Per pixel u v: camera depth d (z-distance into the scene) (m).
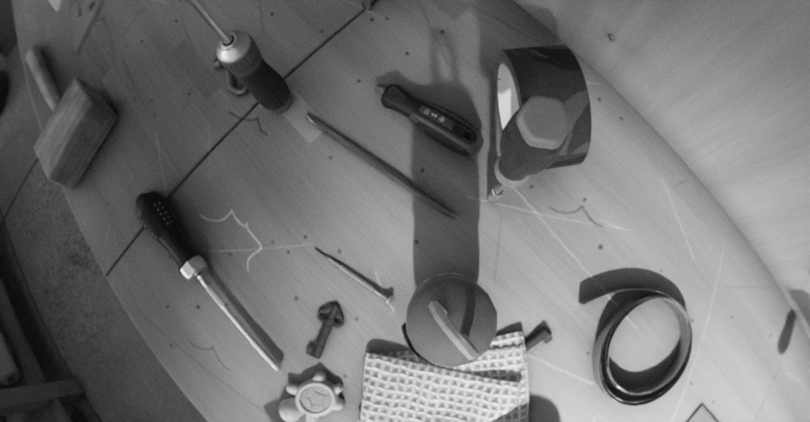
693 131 0.371
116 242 0.430
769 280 0.390
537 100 0.209
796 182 0.276
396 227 0.422
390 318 0.406
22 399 0.833
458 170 0.430
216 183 0.437
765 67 0.238
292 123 0.446
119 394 1.202
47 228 1.334
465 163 0.431
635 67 0.381
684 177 0.419
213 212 0.432
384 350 0.400
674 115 0.381
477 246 0.416
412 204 0.425
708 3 0.247
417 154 0.434
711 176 0.391
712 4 0.244
